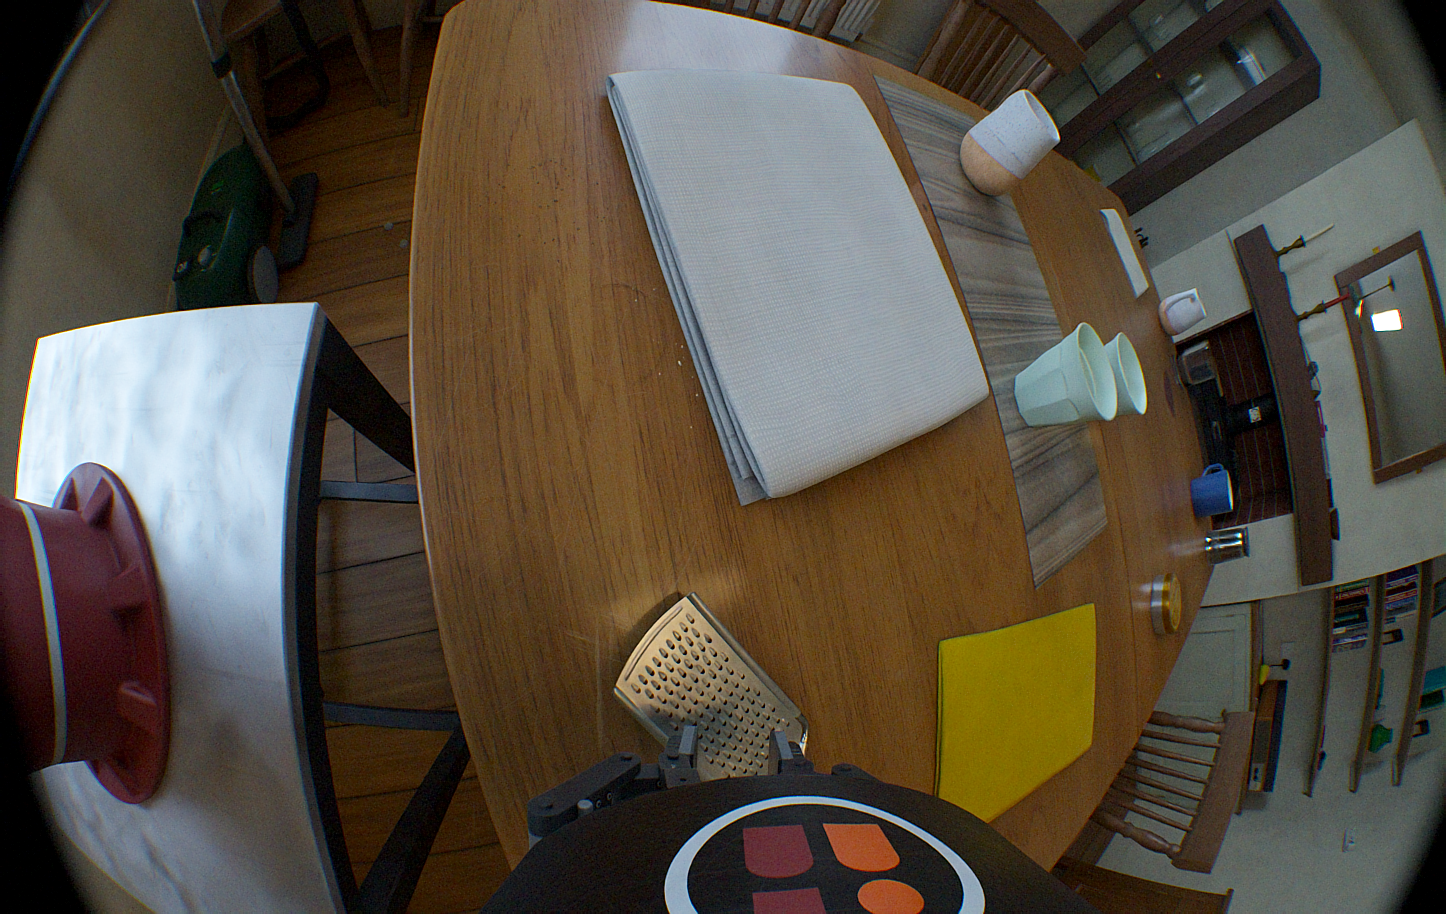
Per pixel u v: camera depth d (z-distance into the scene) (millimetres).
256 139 476
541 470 241
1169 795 1519
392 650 732
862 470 327
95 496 79
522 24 287
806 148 354
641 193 296
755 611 275
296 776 140
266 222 643
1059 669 384
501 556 224
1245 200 1187
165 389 131
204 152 492
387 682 713
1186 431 759
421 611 776
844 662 292
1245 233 1005
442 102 249
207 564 137
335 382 228
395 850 257
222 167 494
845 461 292
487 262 248
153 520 118
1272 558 1114
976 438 388
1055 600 402
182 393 139
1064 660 390
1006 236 495
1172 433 692
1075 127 1730
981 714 329
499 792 195
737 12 1400
